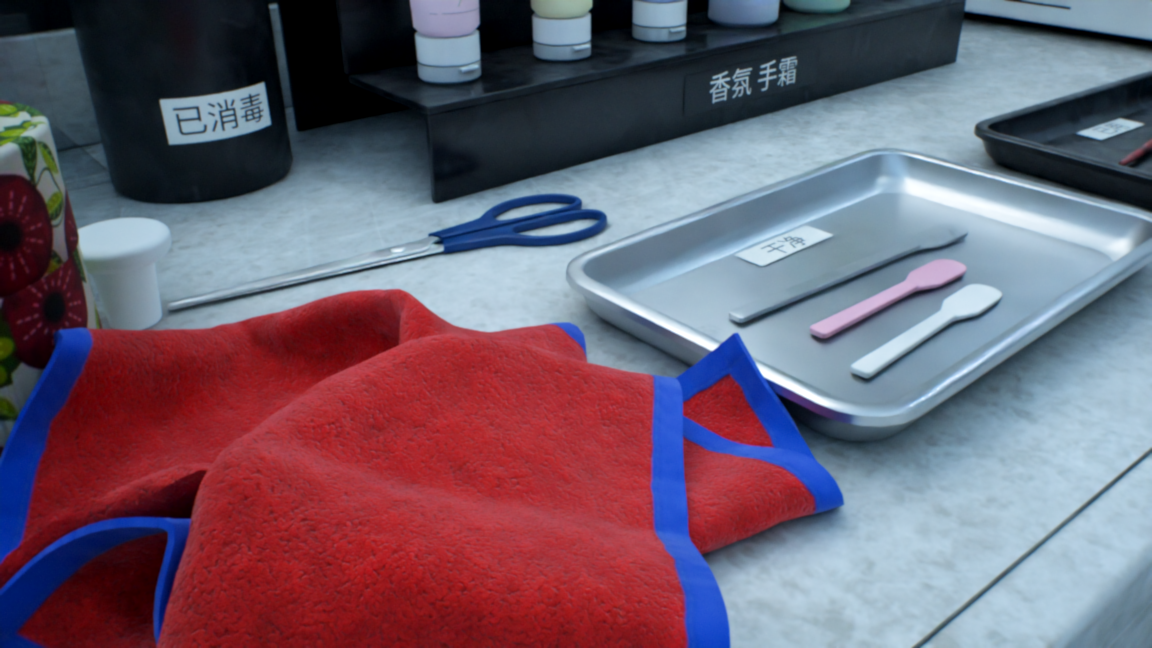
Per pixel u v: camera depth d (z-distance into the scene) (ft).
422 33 1.461
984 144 1.569
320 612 0.580
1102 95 1.771
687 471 0.808
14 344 0.793
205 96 1.390
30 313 0.801
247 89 1.431
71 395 0.822
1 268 0.768
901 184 1.450
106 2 1.316
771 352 1.021
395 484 0.691
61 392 0.813
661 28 1.714
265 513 0.615
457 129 1.416
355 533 0.614
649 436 0.809
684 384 0.938
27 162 0.782
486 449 0.745
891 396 0.943
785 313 1.099
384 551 0.604
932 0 2.088
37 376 0.818
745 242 1.273
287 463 0.654
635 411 0.826
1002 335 0.948
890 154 1.457
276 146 1.512
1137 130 1.705
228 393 0.937
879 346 1.030
